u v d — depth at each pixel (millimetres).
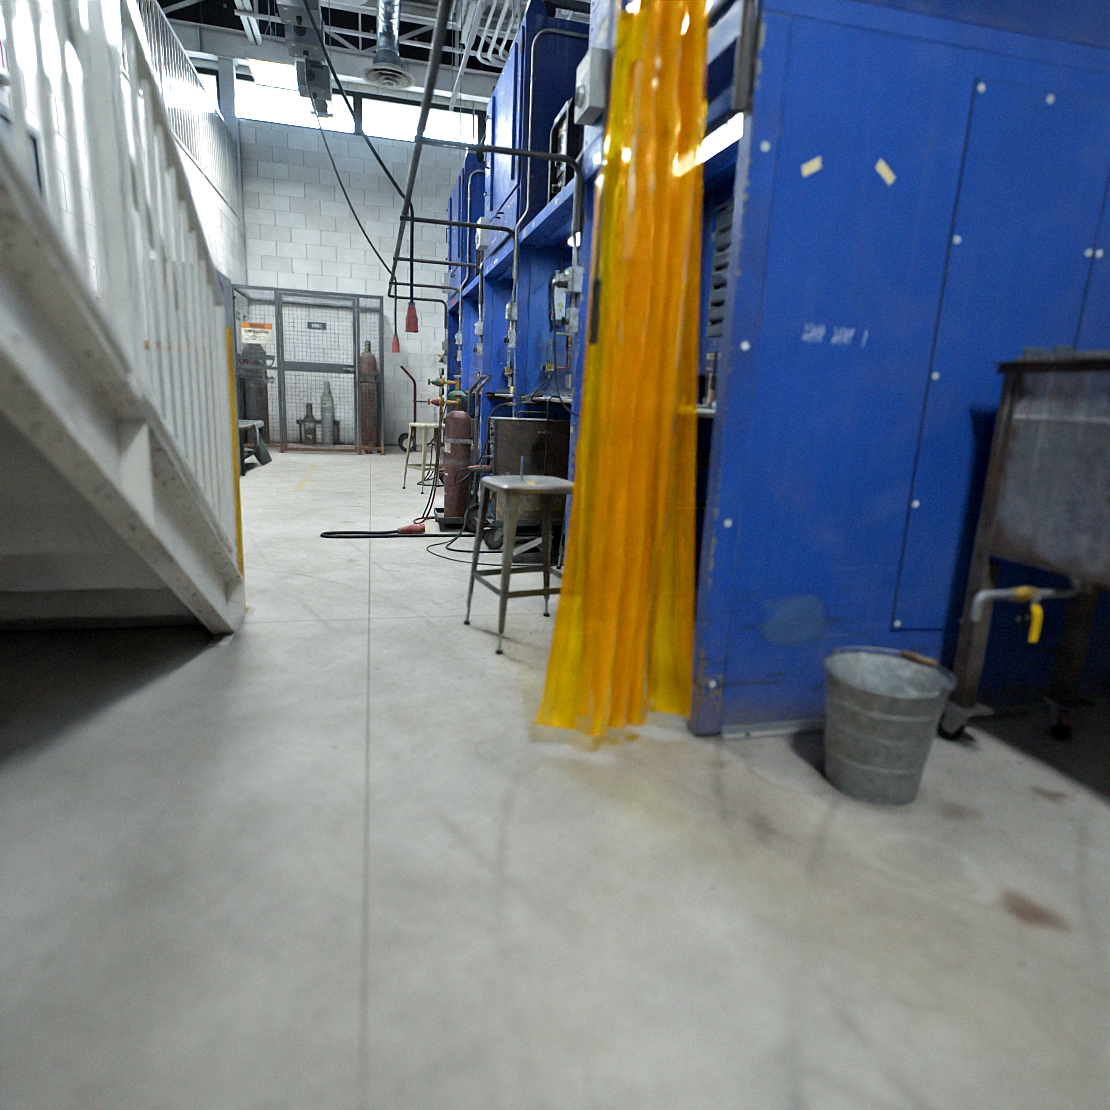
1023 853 1606
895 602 2138
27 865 1418
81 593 2413
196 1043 1058
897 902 1426
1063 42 1891
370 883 1405
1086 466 1716
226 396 2689
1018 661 2307
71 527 1848
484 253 5781
